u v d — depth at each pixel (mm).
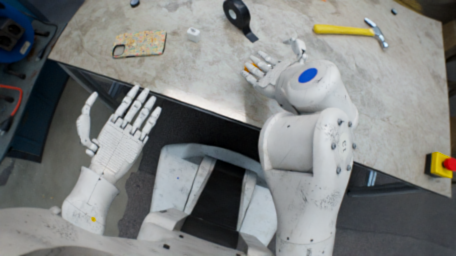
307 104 264
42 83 1060
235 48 586
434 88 600
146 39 574
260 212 843
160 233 263
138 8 618
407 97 579
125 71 563
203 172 787
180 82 558
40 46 763
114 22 605
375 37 622
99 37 591
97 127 1284
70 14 1531
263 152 274
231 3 531
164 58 573
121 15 611
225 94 554
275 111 547
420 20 693
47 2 1593
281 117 294
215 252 242
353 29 601
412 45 646
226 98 551
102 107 1316
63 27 787
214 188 651
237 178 781
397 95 577
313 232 234
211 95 552
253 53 584
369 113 556
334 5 651
